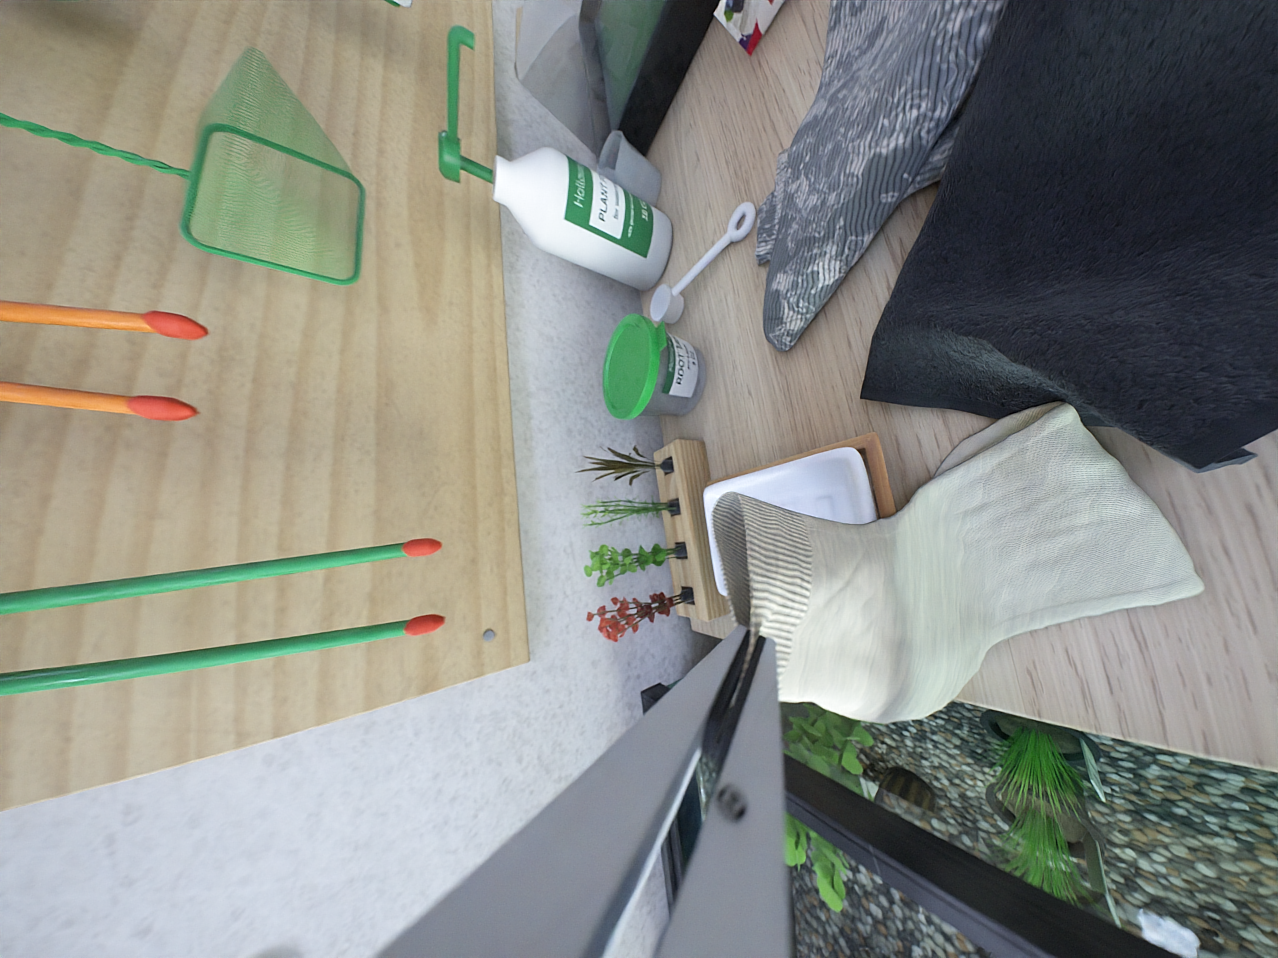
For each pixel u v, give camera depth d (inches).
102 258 6.23
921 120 5.05
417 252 10.16
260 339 7.56
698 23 10.41
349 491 7.97
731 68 9.89
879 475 5.73
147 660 4.68
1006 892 3.29
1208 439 2.77
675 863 8.77
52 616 5.07
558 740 10.00
